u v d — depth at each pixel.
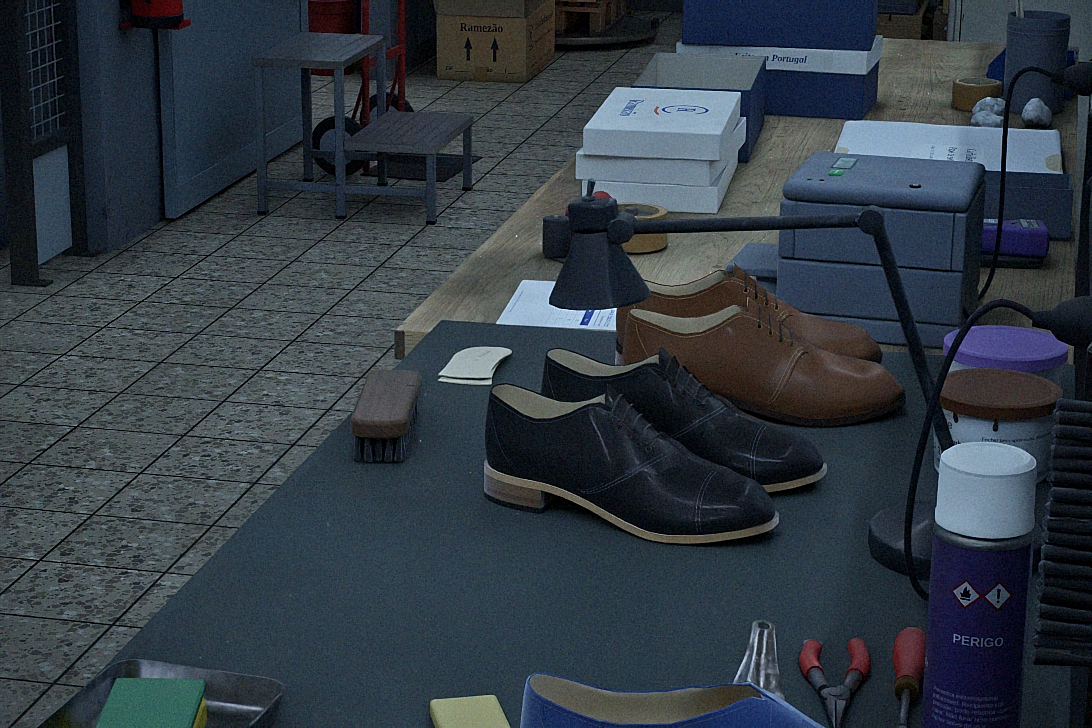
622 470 2.048
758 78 3.861
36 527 4.540
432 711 1.682
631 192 3.410
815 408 2.334
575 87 9.168
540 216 3.373
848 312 2.762
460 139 8.174
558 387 2.212
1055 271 3.100
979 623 1.529
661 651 1.812
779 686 1.744
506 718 1.696
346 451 2.256
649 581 1.948
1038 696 1.740
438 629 1.849
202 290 6.223
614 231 1.967
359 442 2.224
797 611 1.890
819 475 2.153
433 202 6.937
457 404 2.400
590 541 2.034
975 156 3.634
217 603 1.895
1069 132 4.004
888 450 2.274
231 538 2.033
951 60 4.702
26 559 4.380
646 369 2.182
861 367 2.362
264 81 6.957
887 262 1.951
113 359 5.614
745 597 1.917
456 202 7.242
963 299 2.736
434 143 6.920
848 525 2.078
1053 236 3.254
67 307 6.051
